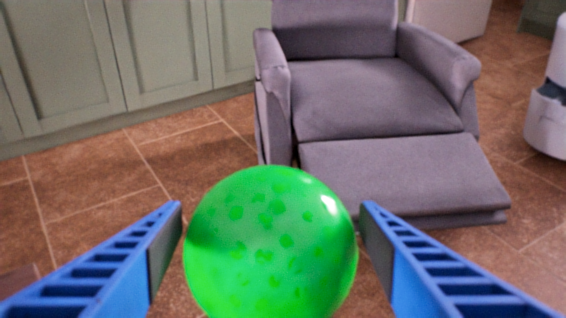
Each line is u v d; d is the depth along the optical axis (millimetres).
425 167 1133
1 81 1658
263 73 1273
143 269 130
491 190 1085
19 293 102
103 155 1880
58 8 1650
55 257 1418
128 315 116
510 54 2742
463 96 1323
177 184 1718
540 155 1861
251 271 156
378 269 149
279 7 1658
